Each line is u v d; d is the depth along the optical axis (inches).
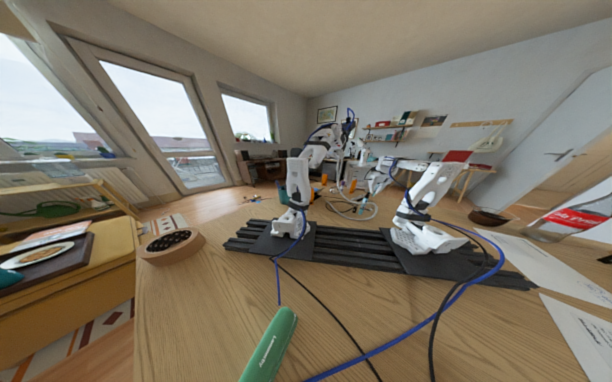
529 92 56.91
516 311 7.56
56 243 23.42
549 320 7.18
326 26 47.69
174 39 52.86
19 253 21.10
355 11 42.29
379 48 57.82
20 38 33.15
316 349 6.02
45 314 17.73
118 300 23.37
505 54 56.18
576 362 5.76
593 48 46.34
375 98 90.10
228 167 93.97
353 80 85.63
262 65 71.23
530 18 43.68
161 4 41.07
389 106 87.60
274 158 110.47
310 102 120.19
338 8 41.45
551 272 9.97
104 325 22.35
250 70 76.10
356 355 5.87
